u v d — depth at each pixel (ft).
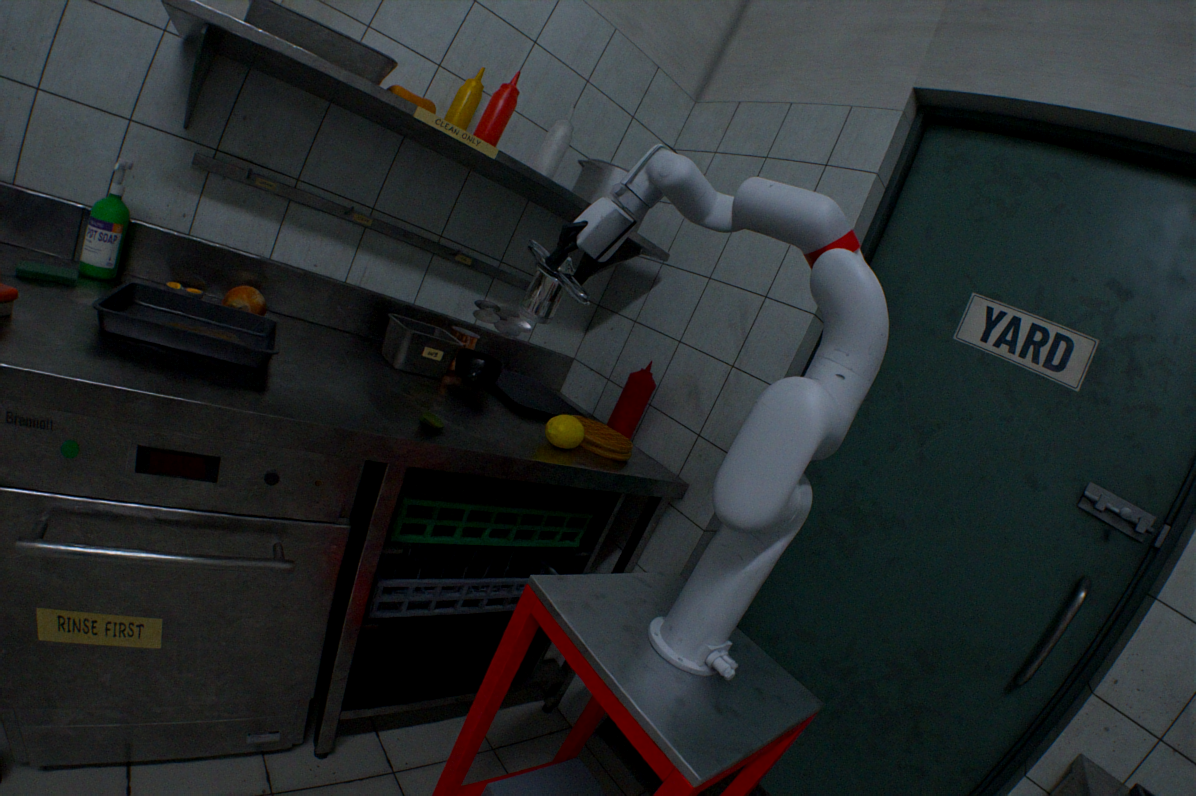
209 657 2.267
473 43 3.422
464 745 2.599
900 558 3.318
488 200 4.211
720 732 1.832
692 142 4.912
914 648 3.114
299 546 2.402
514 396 4.407
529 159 4.246
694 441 4.351
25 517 1.416
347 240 3.629
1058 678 2.398
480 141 3.088
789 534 2.130
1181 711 1.657
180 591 2.036
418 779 3.432
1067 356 2.671
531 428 3.734
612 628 2.264
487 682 2.521
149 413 1.619
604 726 4.784
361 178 3.465
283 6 2.016
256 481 2.117
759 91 4.377
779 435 1.806
